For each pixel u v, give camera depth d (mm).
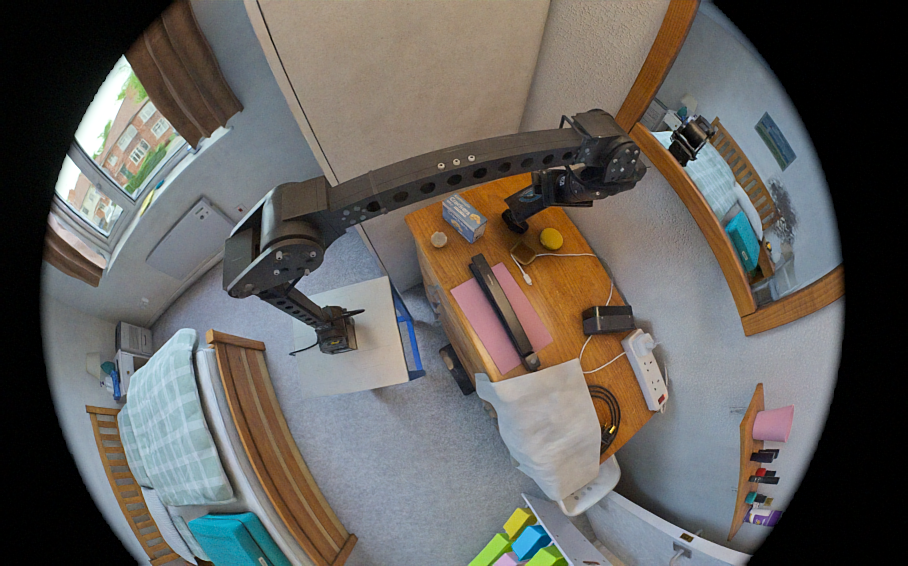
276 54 194
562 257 607
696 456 379
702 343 358
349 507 1096
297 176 1422
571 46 298
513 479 1155
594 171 286
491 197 659
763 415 134
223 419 793
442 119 504
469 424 1256
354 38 237
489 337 549
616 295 578
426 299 1452
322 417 1259
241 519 539
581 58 304
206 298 1467
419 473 1176
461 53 340
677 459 469
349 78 312
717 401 315
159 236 936
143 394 635
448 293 582
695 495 346
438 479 1165
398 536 1043
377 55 289
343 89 328
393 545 1019
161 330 1382
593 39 240
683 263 362
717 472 272
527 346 509
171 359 722
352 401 1290
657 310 484
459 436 1237
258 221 226
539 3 223
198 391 790
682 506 402
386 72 332
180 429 628
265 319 1421
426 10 224
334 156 466
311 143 405
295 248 195
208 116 603
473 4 225
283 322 1416
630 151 204
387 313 736
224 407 834
